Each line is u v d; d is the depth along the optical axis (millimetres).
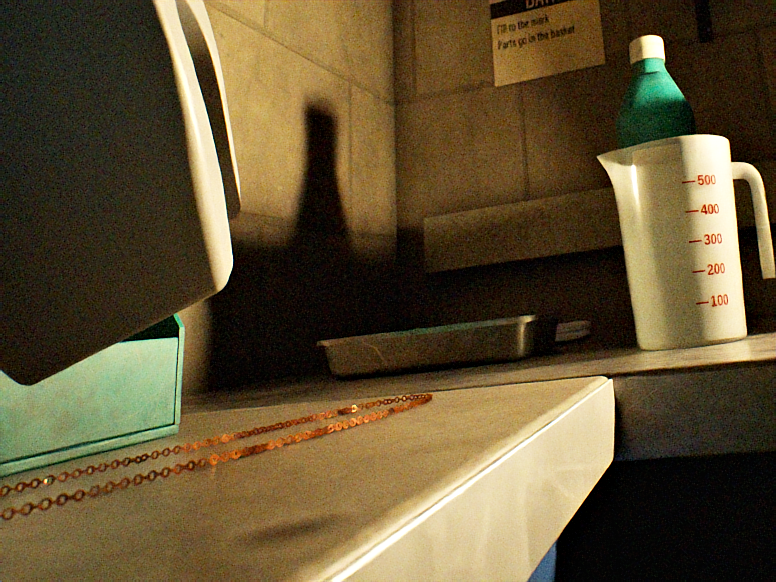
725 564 357
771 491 358
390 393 398
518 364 515
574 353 568
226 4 793
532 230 1023
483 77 1145
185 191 189
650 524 371
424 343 567
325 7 1005
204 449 254
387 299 1069
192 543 127
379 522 127
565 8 1126
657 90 669
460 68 1161
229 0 799
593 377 346
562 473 237
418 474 163
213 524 139
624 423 353
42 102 174
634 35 1084
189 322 676
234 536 128
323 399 413
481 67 1150
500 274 1064
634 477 378
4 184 172
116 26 179
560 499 231
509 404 277
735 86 1021
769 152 987
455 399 322
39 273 179
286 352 814
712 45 1045
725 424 339
